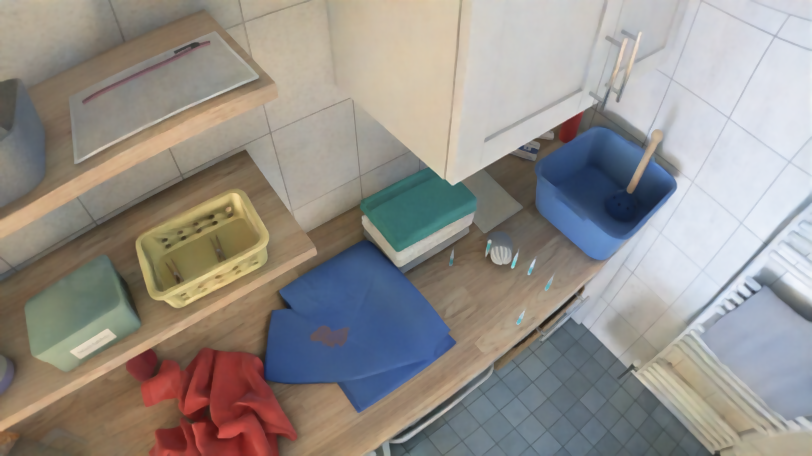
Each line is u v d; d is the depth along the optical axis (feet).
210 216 2.424
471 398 5.596
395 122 2.469
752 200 3.168
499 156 2.408
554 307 3.258
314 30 2.549
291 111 2.850
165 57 1.663
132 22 1.820
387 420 2.721
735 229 3.442
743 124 2.972
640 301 5.016
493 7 1.603
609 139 3.999
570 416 5.345
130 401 2.701
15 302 1.988
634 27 2.531
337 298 3.244
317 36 2.591
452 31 1.690
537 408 5.456
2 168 1.057
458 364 2.980
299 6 2.375
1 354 1.780
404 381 2.883
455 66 1.801
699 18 2.888
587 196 3.996
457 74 1.813
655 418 5.184
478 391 5.658
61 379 1.722
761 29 2.505
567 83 2.424
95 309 1.736
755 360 3.323
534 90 2.243
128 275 2.148
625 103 4.009
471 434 5.265
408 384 2.888
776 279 3.198
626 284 5.124
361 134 3.411
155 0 1.827
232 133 2.663
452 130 2.049
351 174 3.644
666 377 4.648
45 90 1.608
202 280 1.950
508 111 2.215
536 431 5.243
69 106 1.498
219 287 2.105
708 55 2.982
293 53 2.567
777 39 2.447
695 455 4.746
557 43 2.090
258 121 2.733
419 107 2.182
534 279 3.428
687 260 4.125
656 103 3.689
